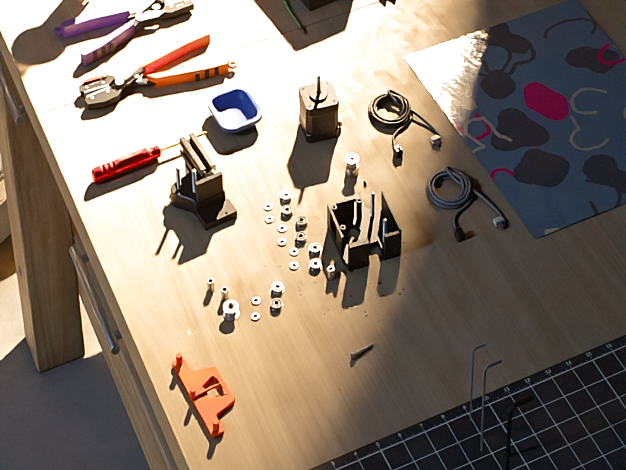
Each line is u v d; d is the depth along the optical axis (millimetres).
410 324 1755
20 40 2117
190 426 1661
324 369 1712
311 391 1691
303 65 2070
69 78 2060
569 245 1835
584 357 1713
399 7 2153
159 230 1864
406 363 1716
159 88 2043
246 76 2057
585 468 1611
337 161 1941
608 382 1689
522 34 2105
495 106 2005
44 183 2649
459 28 2119
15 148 2592
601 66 2056
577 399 1673
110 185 1918
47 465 2693
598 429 1645
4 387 2813
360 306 1775
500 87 2031
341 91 2033
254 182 1918
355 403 1679
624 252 1826
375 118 1986
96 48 2077
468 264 1817
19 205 2648
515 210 1875
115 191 1911
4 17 2152
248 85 2044
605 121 1982
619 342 1727
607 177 1911
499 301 1776
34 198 2654
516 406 1513
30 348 2860
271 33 2118
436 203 1883
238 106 2011
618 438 1637
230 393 1685
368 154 1949
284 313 1769
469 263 1818
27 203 2653
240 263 1824
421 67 2062
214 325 1759
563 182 1906
